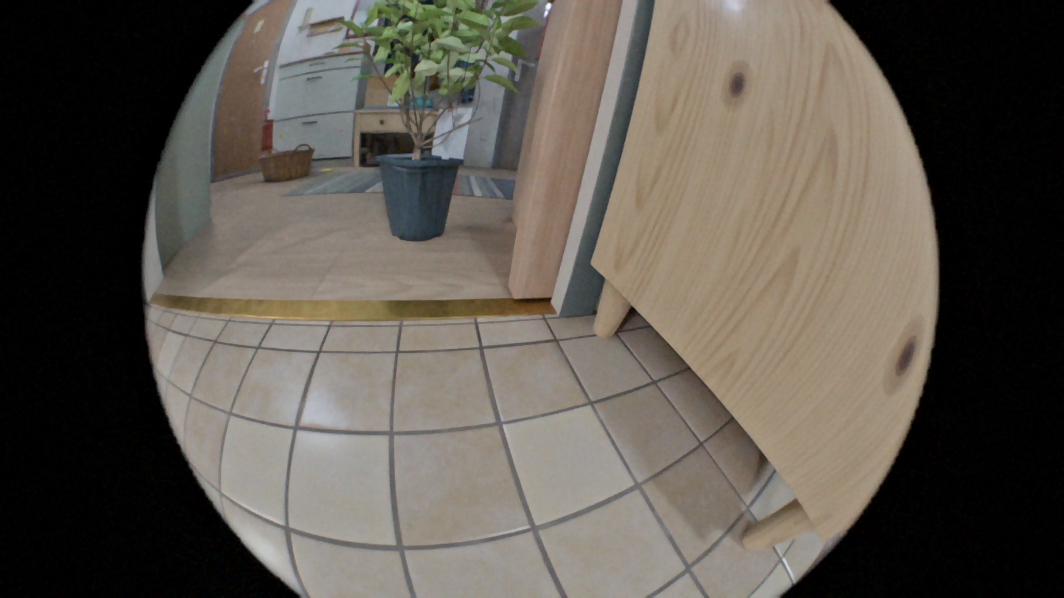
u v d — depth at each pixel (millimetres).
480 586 78
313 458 117
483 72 1642
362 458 139
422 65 302
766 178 115
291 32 648
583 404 246
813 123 72
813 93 62
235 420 90
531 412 226
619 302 309
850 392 55
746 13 75
